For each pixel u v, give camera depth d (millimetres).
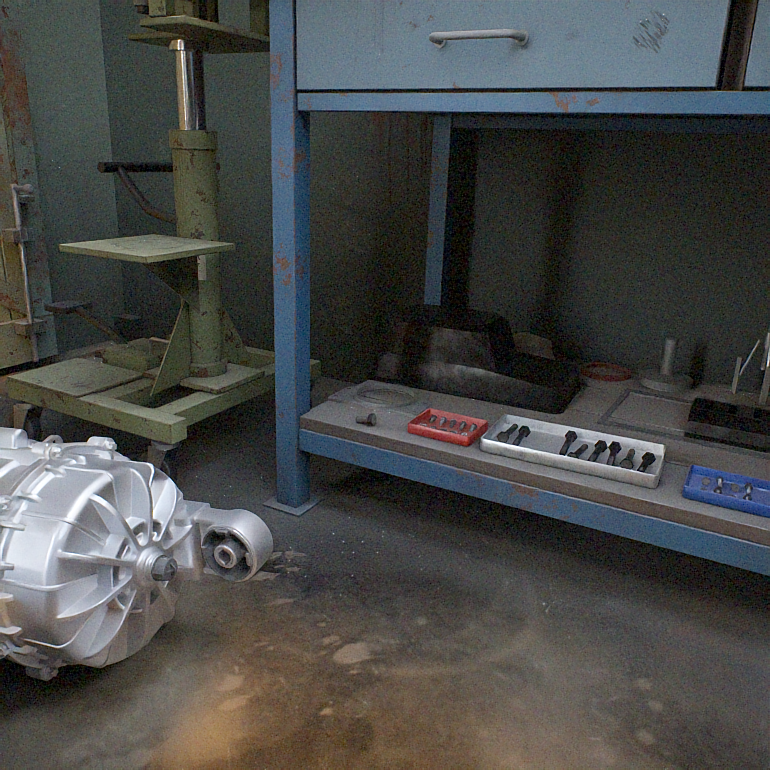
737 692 859
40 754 737
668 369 1420
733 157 1370
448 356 1345
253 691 833
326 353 1958
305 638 926
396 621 966
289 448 1218
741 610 1017
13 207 1761
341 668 875
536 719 807
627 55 815
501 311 1680
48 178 1978
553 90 935
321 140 1791
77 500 719
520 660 900
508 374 1304
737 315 1439
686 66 789
